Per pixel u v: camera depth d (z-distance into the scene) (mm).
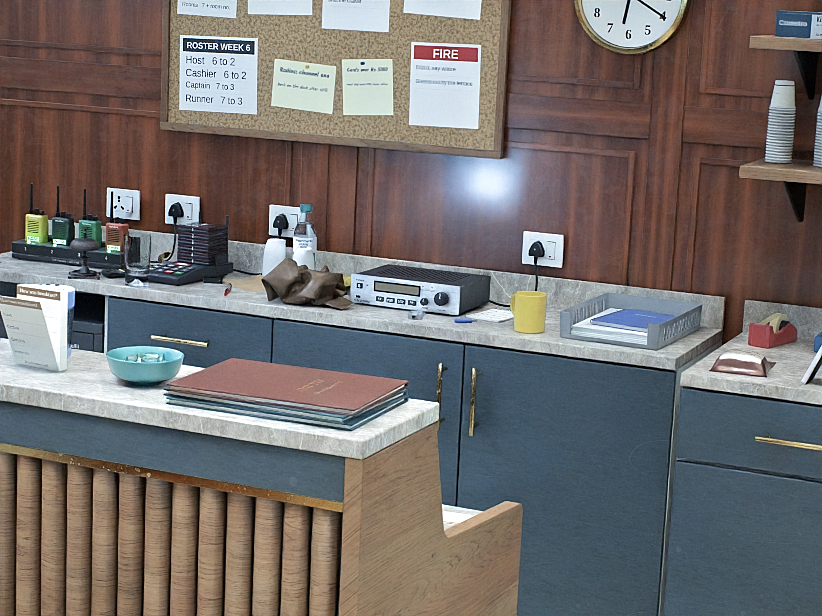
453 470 4401
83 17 5178
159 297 4672
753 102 4423
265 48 4929
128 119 5168
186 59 5035
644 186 4569
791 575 3935
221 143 5054
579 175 4635
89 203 5266
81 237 5009
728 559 3989
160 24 5077
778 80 4254
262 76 4946
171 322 4671
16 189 5365
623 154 4572
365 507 2589
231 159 5049
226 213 5082
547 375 4262
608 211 4618
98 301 5131
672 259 4558
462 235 4795
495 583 3148
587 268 4665
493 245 4763
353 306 4579
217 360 4631
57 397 2764
